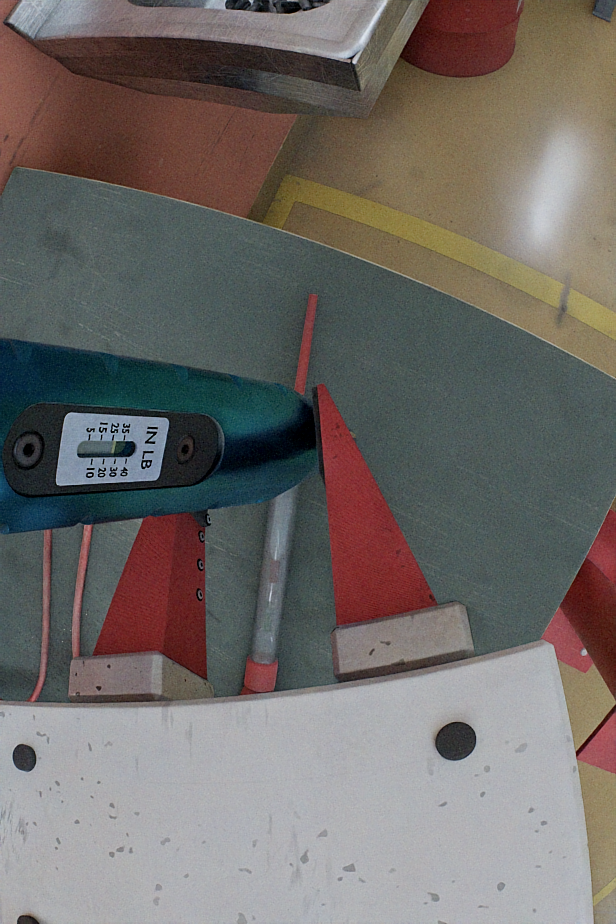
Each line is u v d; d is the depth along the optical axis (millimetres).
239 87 412
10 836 74
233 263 411
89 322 441
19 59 358
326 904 58
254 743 78
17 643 503
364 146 1126
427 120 1087
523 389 382
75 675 113
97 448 97
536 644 75
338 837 65
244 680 427
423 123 1091
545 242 1078
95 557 466
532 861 54
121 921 60
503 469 392
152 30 324
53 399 80
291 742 76
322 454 143
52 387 80
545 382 378
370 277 393
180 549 139
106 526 460
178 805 74
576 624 917
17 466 79
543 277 1088
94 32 334
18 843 73
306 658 439
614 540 1114
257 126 919
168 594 126
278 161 1093
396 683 78
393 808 66
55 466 84
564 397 376
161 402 103
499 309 1120
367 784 69
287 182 1169
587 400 373
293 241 401
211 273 416
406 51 1022
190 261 418
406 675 79
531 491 389
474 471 396
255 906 60
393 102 1095
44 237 442
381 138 1115
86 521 99
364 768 71
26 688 511
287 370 414
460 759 67
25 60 366
